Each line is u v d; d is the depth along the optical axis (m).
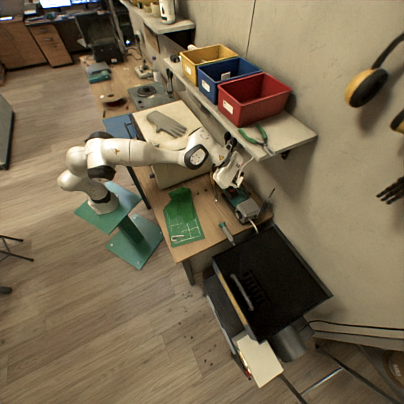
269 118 0.657
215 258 0.746
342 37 0.453
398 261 0.537
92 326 1.460
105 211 1.243
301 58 0.561
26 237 1.885
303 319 0.997
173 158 0.864
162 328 1.447
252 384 1.266
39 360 1.351
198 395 1.240
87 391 1.258
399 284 0.560
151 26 0.983
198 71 0.705
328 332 0.988
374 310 0.676
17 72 4.008
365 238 0.600
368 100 0.424
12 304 1.553
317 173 0.668
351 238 0.646
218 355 1.353
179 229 0.978
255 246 0.929
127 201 1.309
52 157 2.528
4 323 1.479
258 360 0.770
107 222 1.219
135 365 1.328
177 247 0.928
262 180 0.995
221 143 1.261
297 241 0.927
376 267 0.605
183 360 1.340
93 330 1.446
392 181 0.475
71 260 1.749
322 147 0.612
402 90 0.396
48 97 3.409
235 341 0.835
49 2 3.636
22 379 1.295
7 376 1.305
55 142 2.702
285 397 1.229
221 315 1.013
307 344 1.381
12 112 3.106
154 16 1.059
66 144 2.674
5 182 2.293
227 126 0.643
